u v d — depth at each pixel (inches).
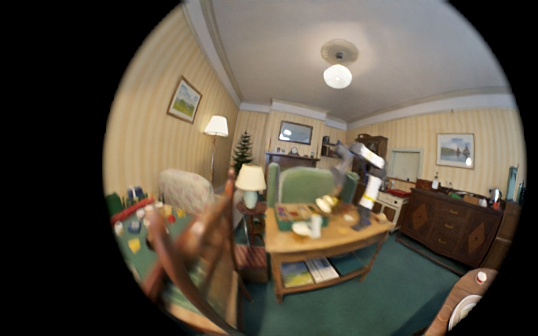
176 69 13.87
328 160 158.70
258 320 11.35
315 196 38.44
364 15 18.25
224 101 71.54
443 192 44.93
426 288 16.28
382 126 102.51
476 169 24.51
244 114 116.64
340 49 42.17
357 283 30.18
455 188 37.95
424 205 45.78
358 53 42.17
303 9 19.28
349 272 28.56
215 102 58.18
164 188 19.08
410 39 20.50
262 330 8.28
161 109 15.42
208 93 45.79
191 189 22.59
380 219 29.82
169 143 24.91
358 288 27.58
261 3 12.81
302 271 28.57
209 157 67.07
